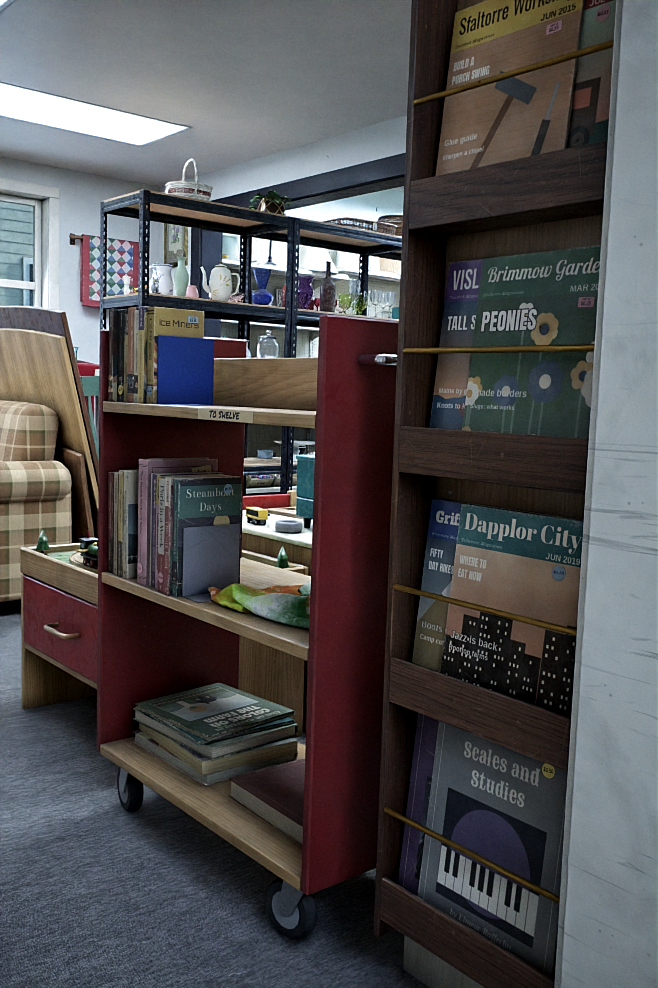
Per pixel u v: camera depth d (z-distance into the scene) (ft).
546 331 3.720
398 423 4.166
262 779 5.545
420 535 4.315
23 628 8.204
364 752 4.752
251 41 12.821
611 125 3.150
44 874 5.515
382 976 4.657
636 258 3.078
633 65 3.057
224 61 13.639
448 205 3.883
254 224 17.584
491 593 3.956
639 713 3.142
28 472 11.332
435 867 4.220
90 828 6.107
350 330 4.405
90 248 21.010
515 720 3.728
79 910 5.150
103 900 5.258
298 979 4.610
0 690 8.778
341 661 4.586
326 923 5.105
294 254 16.931
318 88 14.705
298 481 8.470
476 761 4.080
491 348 3.743
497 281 3.929
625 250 3.108
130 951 4.792
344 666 4.602
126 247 21.564
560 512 3.810
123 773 6.290
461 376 4.062
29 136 18.155
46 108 16.271
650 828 3.128
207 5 11.668
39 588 7.879
